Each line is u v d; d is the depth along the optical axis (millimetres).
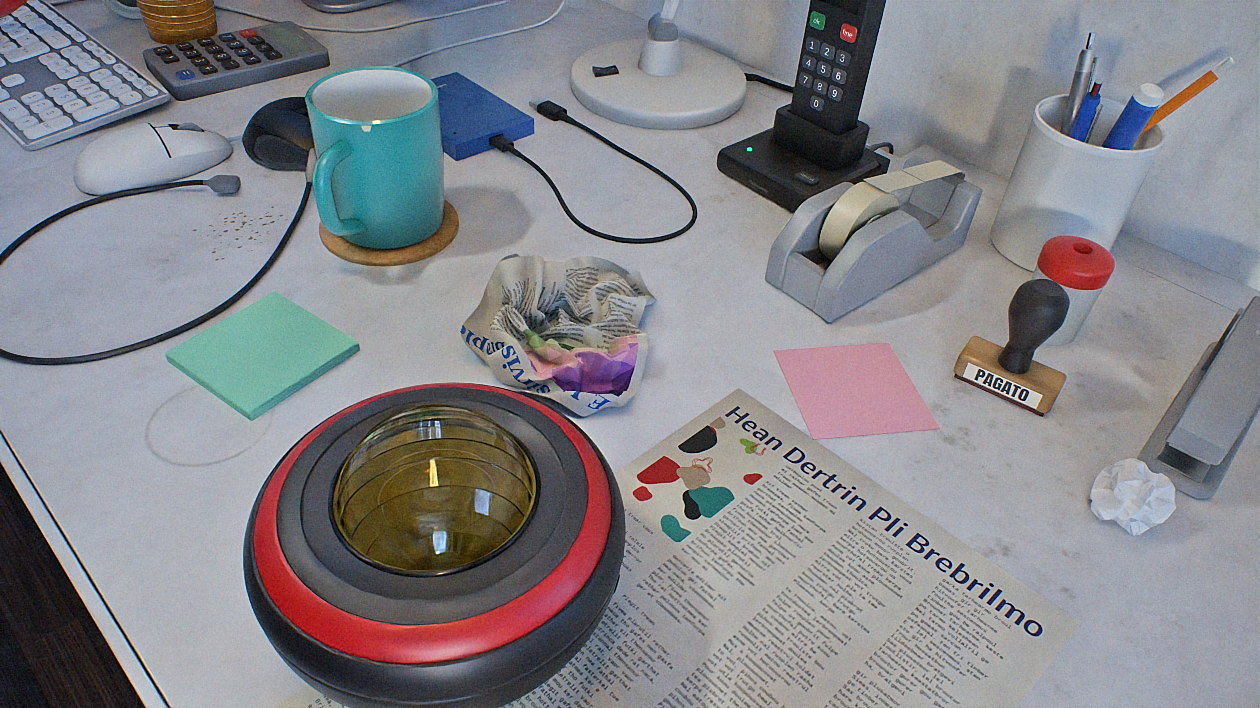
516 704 377
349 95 605
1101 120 633
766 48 857
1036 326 496
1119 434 520
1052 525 466
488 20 930
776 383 536
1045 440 513
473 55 863
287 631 325
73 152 691
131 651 387
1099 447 511
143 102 731
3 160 676
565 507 360
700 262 626
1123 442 515
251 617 402
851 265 560
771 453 492
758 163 695
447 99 758
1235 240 634
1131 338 588
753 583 428
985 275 633
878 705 385
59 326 540
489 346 536
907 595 428
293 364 516
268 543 343
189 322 543
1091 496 468
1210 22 589
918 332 580
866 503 469
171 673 380
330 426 388
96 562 419
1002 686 395
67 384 504
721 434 501
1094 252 548
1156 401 543
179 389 506
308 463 370
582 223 648
